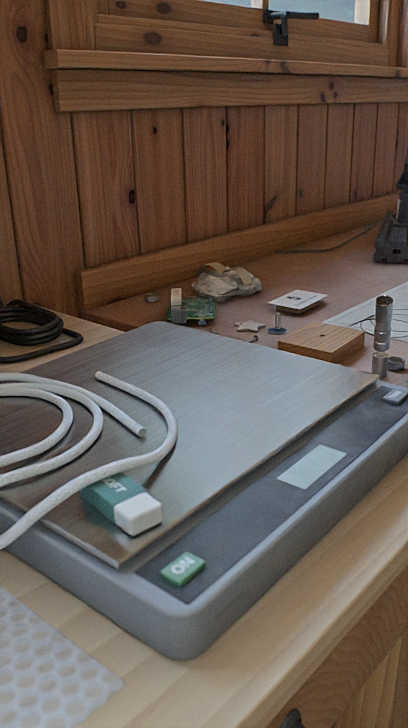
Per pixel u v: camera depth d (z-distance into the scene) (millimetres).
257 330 857
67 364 556
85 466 397
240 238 1205
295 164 1312
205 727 271
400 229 1284
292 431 433
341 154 1437
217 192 1153
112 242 997
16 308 790
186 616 290
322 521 377
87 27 893
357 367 738
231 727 271
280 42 1210
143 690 290
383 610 444
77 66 841
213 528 347
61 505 359
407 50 1540
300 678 310
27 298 904
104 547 324
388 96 1511
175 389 501
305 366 537
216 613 304
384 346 693
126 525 330
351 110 1425
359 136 1477
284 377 517
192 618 292
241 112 1151
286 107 1245
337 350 740
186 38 1036
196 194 1113
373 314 913
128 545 325
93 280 963
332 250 1314
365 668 445
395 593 455
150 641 307
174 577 307
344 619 335
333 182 1439
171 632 294
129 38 952
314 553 376
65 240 930
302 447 425
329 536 390
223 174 1154
